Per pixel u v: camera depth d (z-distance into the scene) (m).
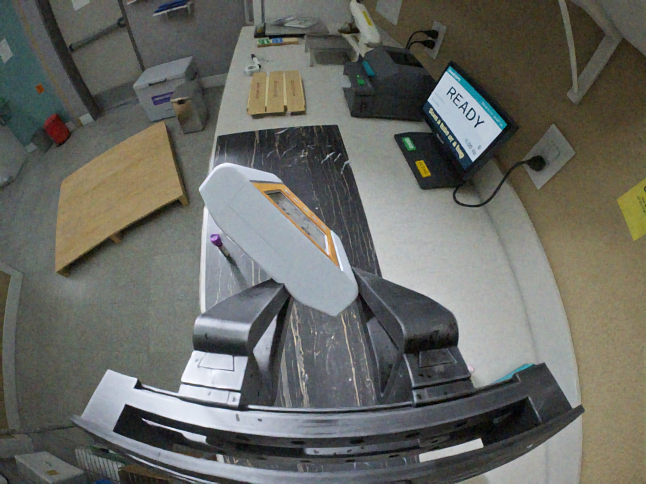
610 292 0.231
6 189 1.470
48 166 1.645
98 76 1.633
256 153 0.564
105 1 0.965
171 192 1.420
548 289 0.369
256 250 0.109
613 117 0.180
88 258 1.277
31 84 1.086
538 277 0.397
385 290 0.099
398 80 0.541
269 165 0.549
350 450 0.061
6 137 1.243
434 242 0.493
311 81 0.739
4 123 1.079
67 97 1.531
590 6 0.083
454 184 0.555
